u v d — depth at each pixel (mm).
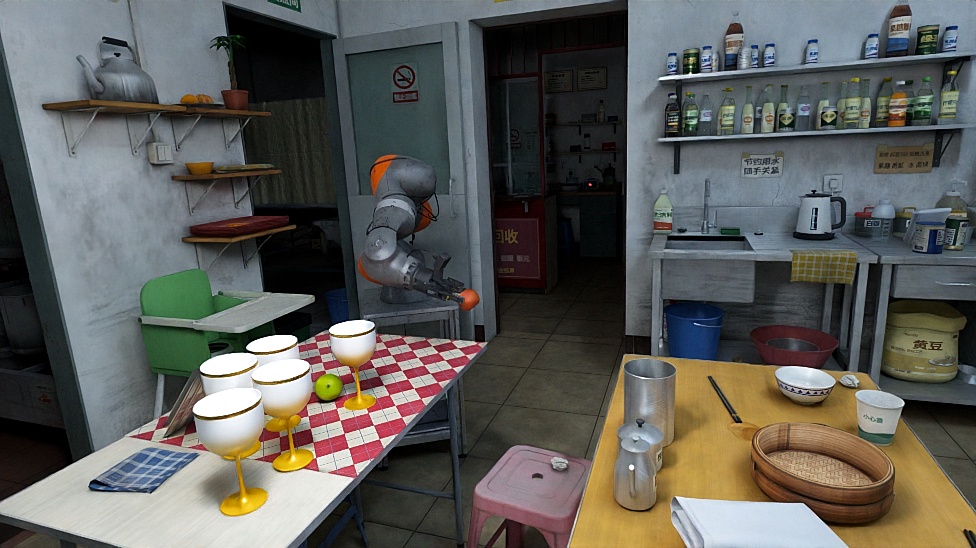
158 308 2099
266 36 7478
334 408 1300
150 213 2330
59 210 1990
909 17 2489
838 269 2351
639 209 3174
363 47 3390
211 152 2620
